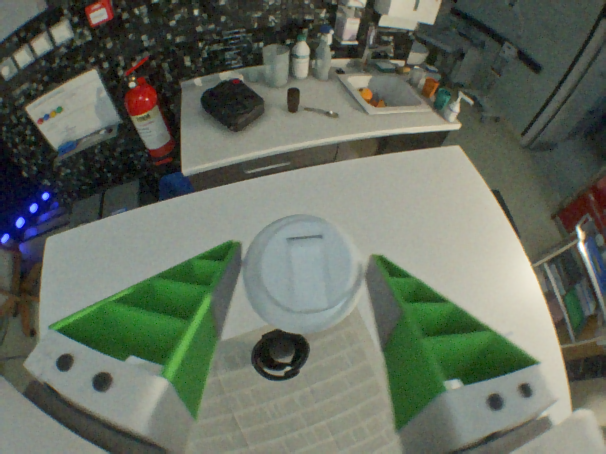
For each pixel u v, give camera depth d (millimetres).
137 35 651
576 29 947
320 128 842
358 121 878
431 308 65
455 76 2609
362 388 443
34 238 1407
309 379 451
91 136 900
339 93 964
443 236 629
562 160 2481
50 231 1459
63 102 689
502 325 507
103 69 692
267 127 830
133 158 1164
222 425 388
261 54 944
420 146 1079
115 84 779
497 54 2191
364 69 1070
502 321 512
